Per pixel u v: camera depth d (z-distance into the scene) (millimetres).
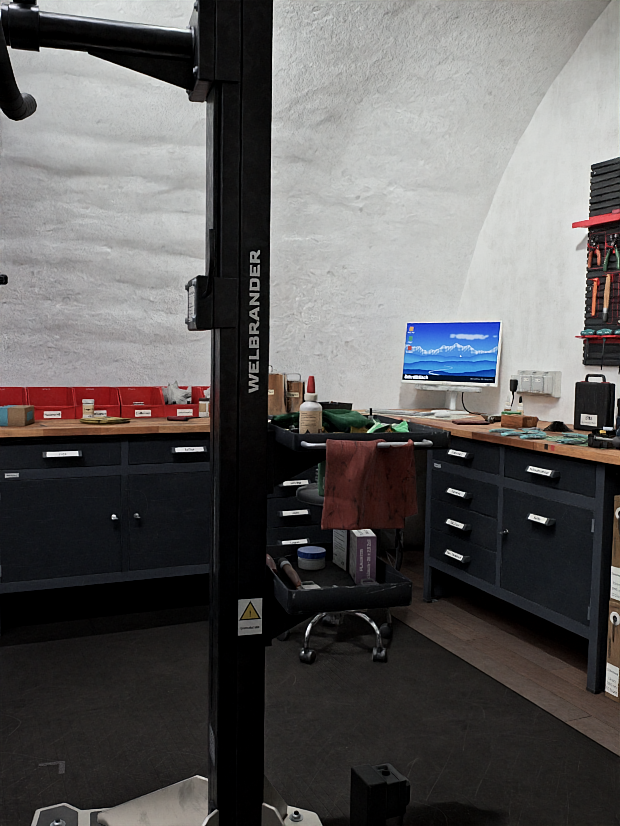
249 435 1605
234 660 1635
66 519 3267
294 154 3778
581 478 2798
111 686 2748
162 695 2684
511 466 3151
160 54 1545
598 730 2493
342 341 4416
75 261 3707
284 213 3956
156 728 2449
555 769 2245
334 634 3289
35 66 3169
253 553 1627
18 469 3183
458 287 4580
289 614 1672
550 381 3857
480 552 3348
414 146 3936
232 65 1529
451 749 2349
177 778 2166
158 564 3437
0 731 2415
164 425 3392
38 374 3826
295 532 3686
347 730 2456
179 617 3479
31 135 3335
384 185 4044
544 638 3293
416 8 3363
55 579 3267
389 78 3624
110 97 3328
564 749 2359
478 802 2073
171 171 3628
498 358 4117
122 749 2318
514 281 4175
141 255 3809
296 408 4160
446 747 2360
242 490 1610
